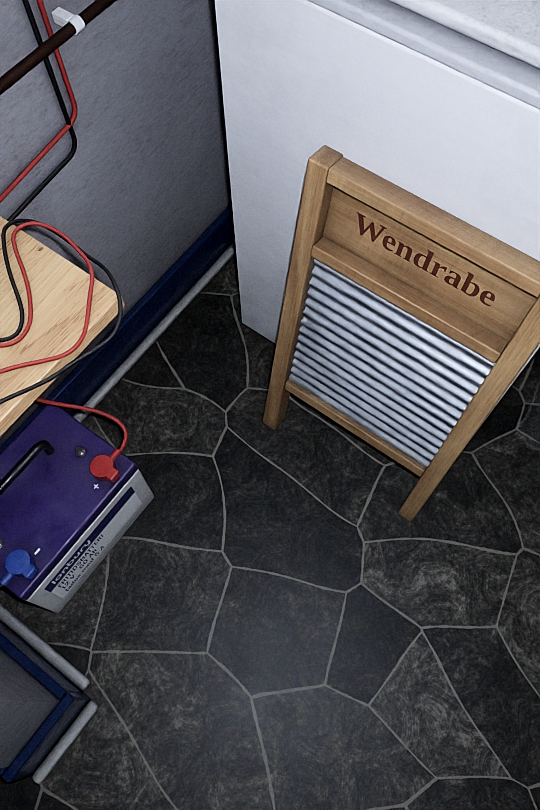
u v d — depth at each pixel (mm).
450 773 971
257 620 1060
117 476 961
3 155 756
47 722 912
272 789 965
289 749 986
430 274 756
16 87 720
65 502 960
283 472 1160
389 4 585
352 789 964
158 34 857
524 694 1013
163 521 1126
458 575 1086
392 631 1052
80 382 1149
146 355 1255
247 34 682
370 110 660
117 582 1086
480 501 1136
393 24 574
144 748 988
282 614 1063
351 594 1075
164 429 1194
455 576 1085
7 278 656
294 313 919
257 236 974
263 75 713
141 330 1229
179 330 1277
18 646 969
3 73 696
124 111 884
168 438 1187
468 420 853
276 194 865
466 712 1004
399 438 997
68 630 1056
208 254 1285
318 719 1002
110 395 1222
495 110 574
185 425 1197
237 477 1157
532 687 1017
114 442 1185
